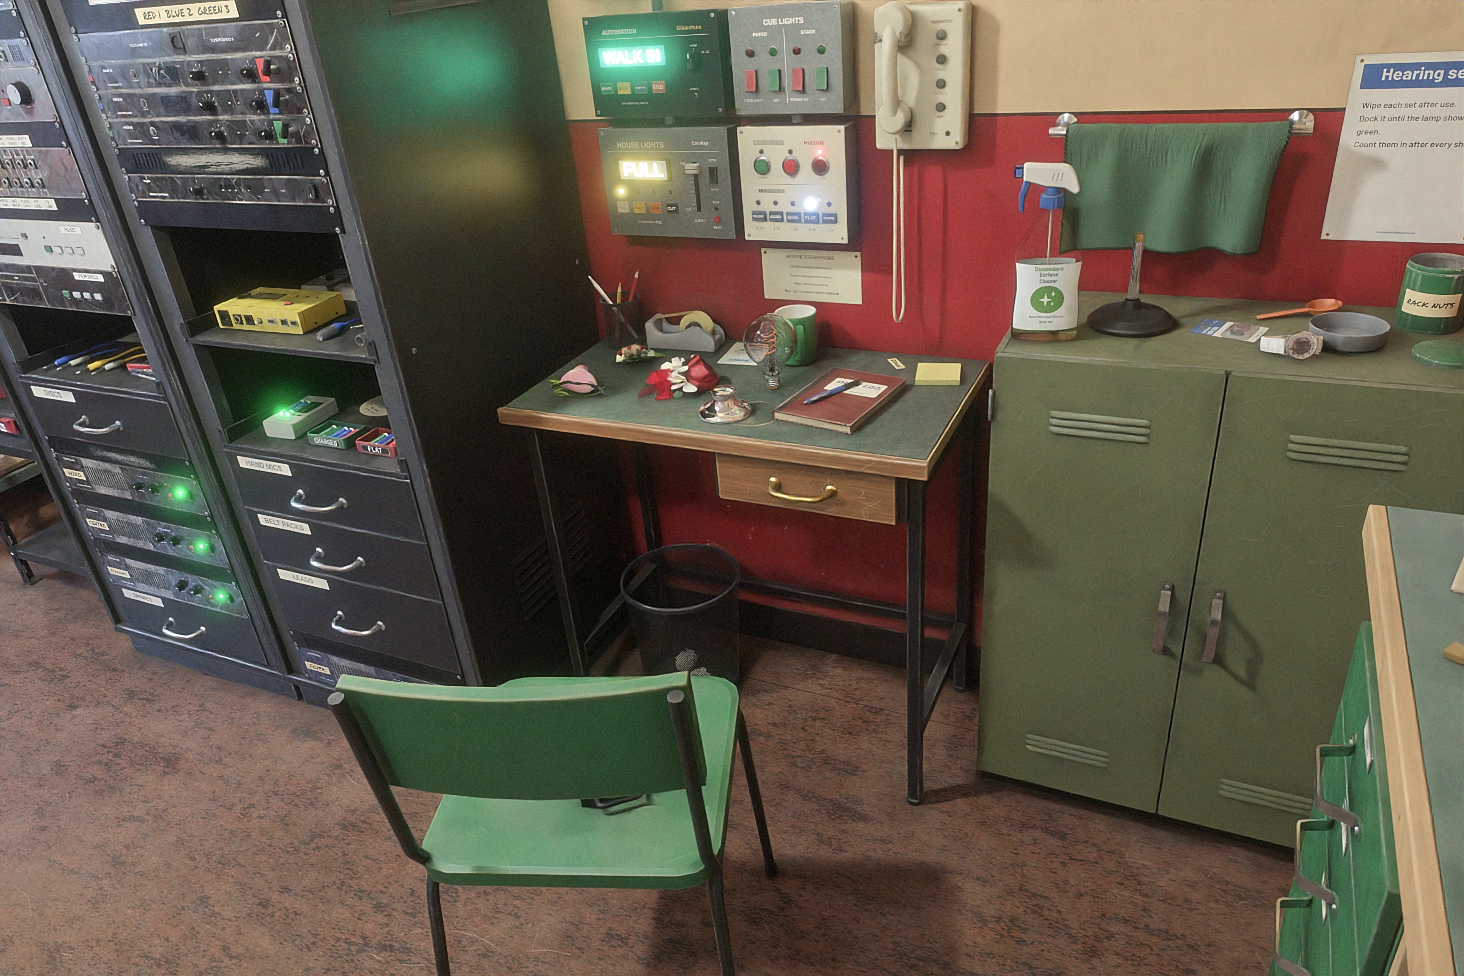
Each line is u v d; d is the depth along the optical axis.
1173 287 1.683
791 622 2.391
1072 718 1.789
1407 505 1.384
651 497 2.366
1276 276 1.610
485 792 1.214
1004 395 1.558
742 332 2.079
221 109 1.606
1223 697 1.642
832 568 2.268
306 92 1.519
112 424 2.164
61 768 2.266
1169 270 1.673
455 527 1.877
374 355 1.722
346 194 1.583
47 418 2.265
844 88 1.705
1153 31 1.524
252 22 1.499
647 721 1.124
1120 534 1.584
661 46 1.789
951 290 1.848
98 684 2.529
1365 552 1.061
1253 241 1.526
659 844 1.319
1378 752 0.926
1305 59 1.461
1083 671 1.733
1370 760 0.930
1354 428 1.366
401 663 2.125
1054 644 1.732
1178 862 1.789
